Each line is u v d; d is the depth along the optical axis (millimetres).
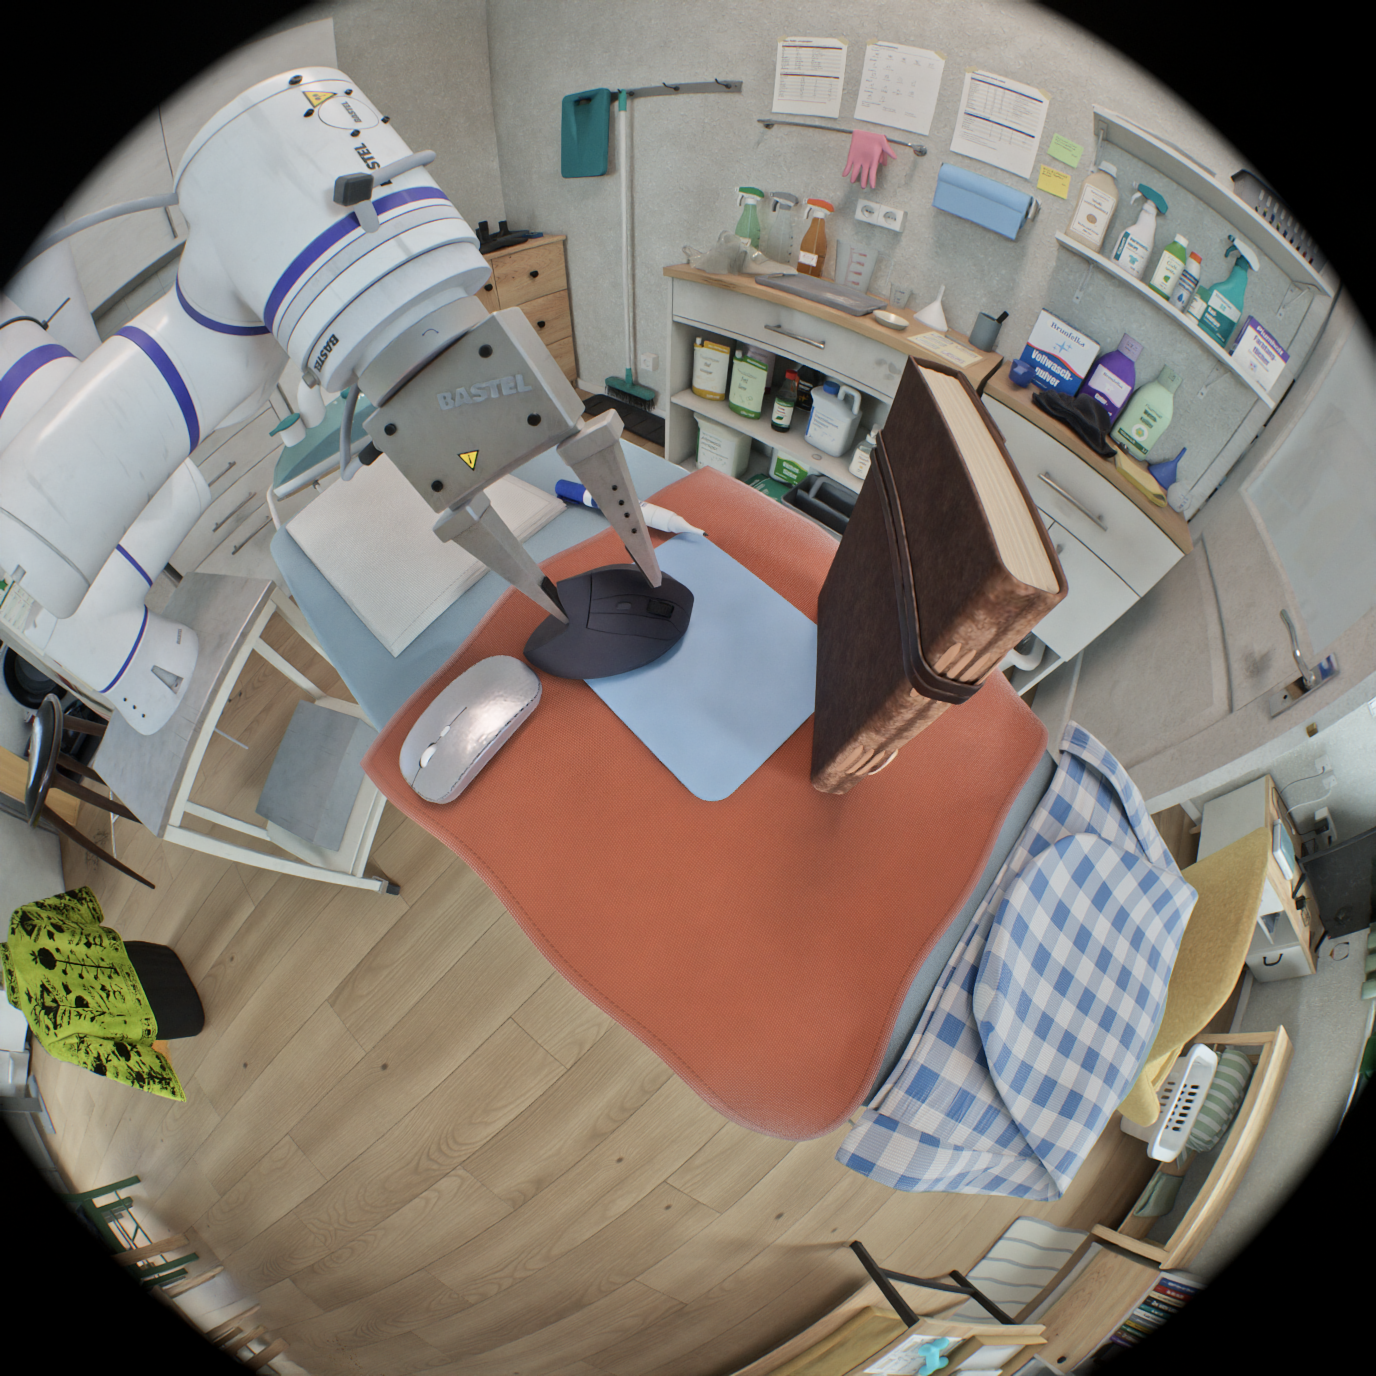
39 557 57
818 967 236
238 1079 694
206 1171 440
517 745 291
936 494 143
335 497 384
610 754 291
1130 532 658
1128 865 226
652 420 1917
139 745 408
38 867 623
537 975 980
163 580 869
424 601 335
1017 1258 444
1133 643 829
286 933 948
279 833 875
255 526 1126
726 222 977
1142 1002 190
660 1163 769
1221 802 931
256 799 1113
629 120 723
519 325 152
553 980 977
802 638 328
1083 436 649
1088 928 226
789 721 300
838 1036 215
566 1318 469
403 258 98
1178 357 436
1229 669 425
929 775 288
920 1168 150
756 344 1004
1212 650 492
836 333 841
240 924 933
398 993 924
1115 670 872
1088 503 704
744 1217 687
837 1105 196
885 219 702
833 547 373
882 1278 432
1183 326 346
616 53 448
